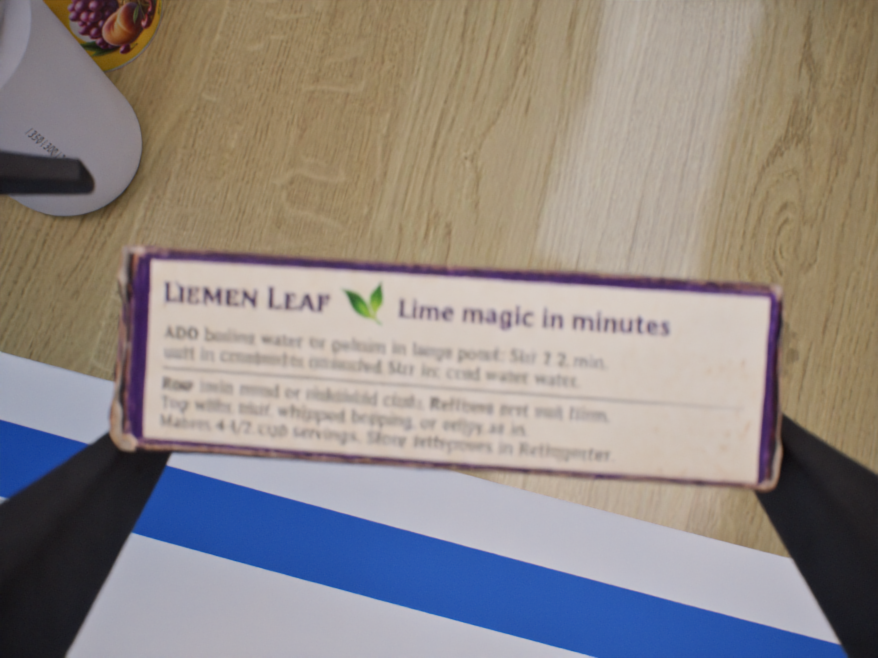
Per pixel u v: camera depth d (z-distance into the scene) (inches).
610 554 14.57
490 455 3.76
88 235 14.97
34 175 4.51
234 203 15.17
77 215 15.02
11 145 11.33
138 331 3.86
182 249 3.83
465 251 15.21
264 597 14.23
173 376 3.85
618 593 14.47
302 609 14.22
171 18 15.65
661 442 3.70
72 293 14.81
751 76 15.95
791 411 15.02
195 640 14.07
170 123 15.34
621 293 3.71
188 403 3.85
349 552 14.39
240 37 15.65
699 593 14.53
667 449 3.70
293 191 15.25
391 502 14.55
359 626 14.22
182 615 14.13
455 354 3.76
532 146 15.56
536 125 15.63
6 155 4.46
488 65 15.76
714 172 15.63
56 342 14.67
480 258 15.20
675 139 15.70
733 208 15.54
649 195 15.51
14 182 4.54
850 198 15.67
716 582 14.57
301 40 15.69
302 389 3.82
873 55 16.13
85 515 3.60
